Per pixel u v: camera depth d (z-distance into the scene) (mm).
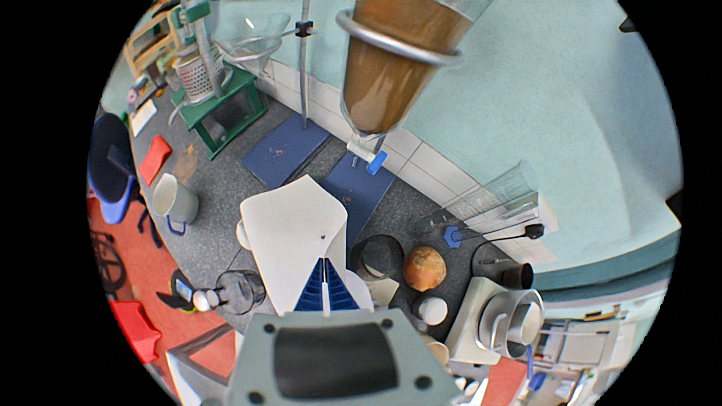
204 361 373
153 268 455
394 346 57
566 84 122
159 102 266
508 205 349
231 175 328
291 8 194
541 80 144
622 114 74
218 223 279
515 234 396
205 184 293
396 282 358
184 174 272
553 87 139
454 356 259
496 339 230
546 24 84
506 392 805
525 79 158
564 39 82
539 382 756
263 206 271
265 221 254
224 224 285
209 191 293
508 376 920
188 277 199
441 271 339
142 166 191
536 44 113
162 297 325
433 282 338
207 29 259
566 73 112
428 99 267
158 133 249
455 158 337
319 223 244
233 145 354
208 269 232
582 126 140
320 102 380
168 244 197
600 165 147
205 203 279
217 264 246
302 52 233
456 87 226
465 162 330
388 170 469
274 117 425
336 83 324
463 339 280
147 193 192
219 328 412
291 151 391
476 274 427
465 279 411
